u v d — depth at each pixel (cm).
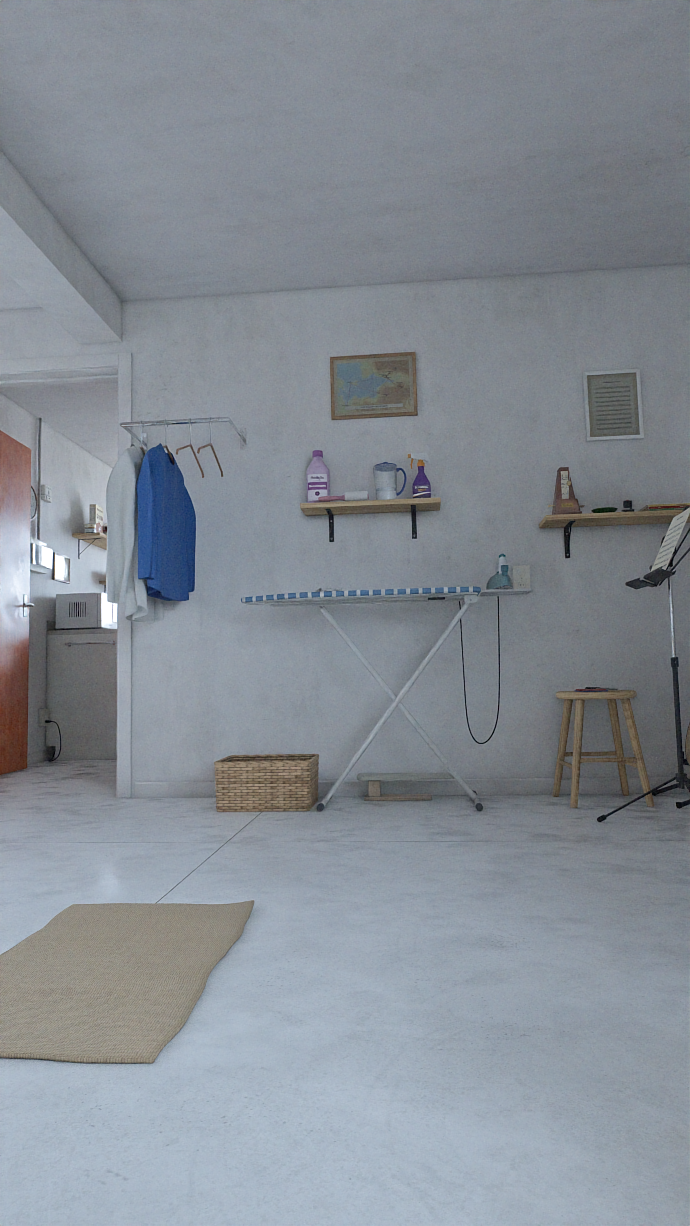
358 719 361.7
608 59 242.0
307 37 231.2
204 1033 120.9
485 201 313.4
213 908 184.3
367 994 134.4
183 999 131.8
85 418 560.5
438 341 373.2
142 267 357.7
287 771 321.1
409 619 363.4
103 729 551.5
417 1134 93.1
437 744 357.5
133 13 221.6
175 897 197.1
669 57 241.8
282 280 372.1
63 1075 109.0
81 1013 128.2
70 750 552.5
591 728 351.8
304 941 162.1
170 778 367.5
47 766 514.6
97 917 179.9
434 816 301.9
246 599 340.5
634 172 297.2
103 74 243.6
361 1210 80.1
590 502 360.3
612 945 155.7
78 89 249.5
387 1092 102.6
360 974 143.5
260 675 367.6
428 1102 100.0
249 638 369.6
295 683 365.8
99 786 410.2
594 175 298.5
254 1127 95.3
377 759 359.4
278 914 181.0
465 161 288.7
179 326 385.9
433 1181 84.4
